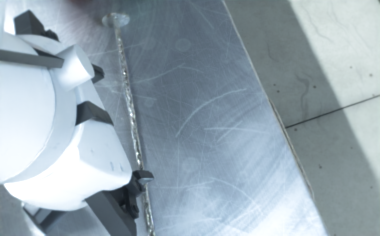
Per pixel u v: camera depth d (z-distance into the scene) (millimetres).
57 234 605
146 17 685
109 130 464
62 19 684
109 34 678
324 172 1524
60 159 390
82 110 389
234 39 675
